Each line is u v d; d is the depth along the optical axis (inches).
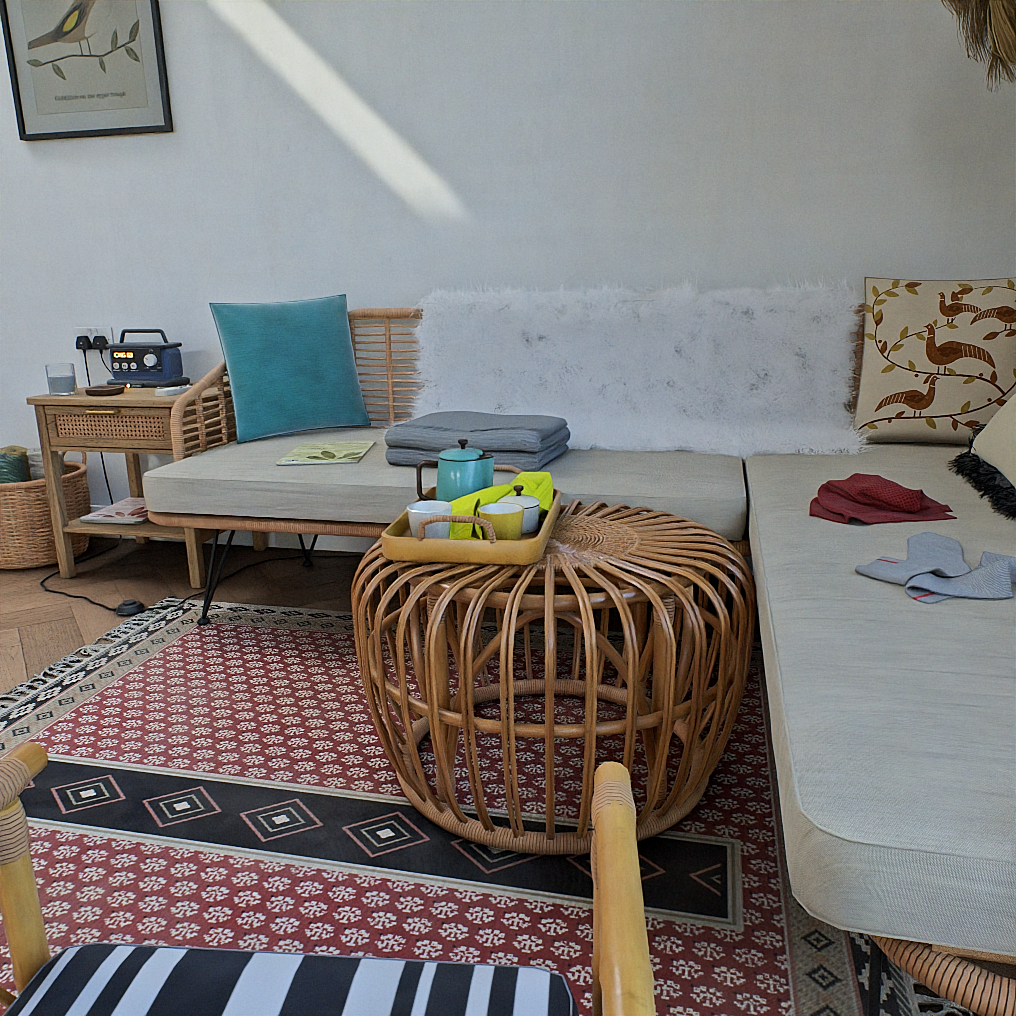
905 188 92.97
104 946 34.04
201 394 97.44
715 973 45.88
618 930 23.97
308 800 61.72
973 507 66.88
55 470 106.73
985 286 87.62
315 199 108.14
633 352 98.95
